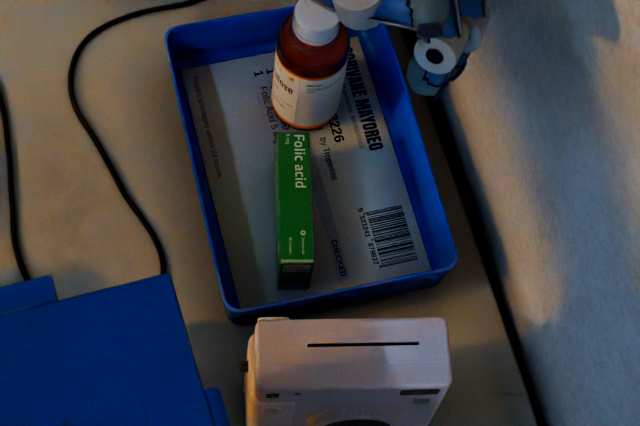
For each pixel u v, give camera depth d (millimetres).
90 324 742
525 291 1001
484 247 1078
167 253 1036
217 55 1106
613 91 769
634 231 783
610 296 840
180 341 742
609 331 853
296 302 983
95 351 735
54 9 1119
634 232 783
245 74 1101
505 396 1008
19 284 748
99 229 1039
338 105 1079
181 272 1030
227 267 1031
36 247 1029
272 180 1064
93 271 1025
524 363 1039
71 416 719
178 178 1063
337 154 1077
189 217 1049
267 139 1078
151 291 752
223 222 1045
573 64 819
